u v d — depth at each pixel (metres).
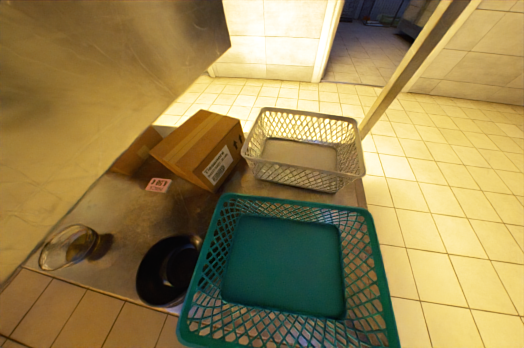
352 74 1.430
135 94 0.079
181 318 0.181
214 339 0.178
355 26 2.702
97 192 0.439
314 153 0.510
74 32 0.052
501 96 1.111
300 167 0.318
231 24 1.033
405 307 0.455
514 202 0.651
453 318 0.435
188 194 0.433
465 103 1.147
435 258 0.531
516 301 0.450
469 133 0.933
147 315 0.451
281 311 0.274
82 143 0.060
